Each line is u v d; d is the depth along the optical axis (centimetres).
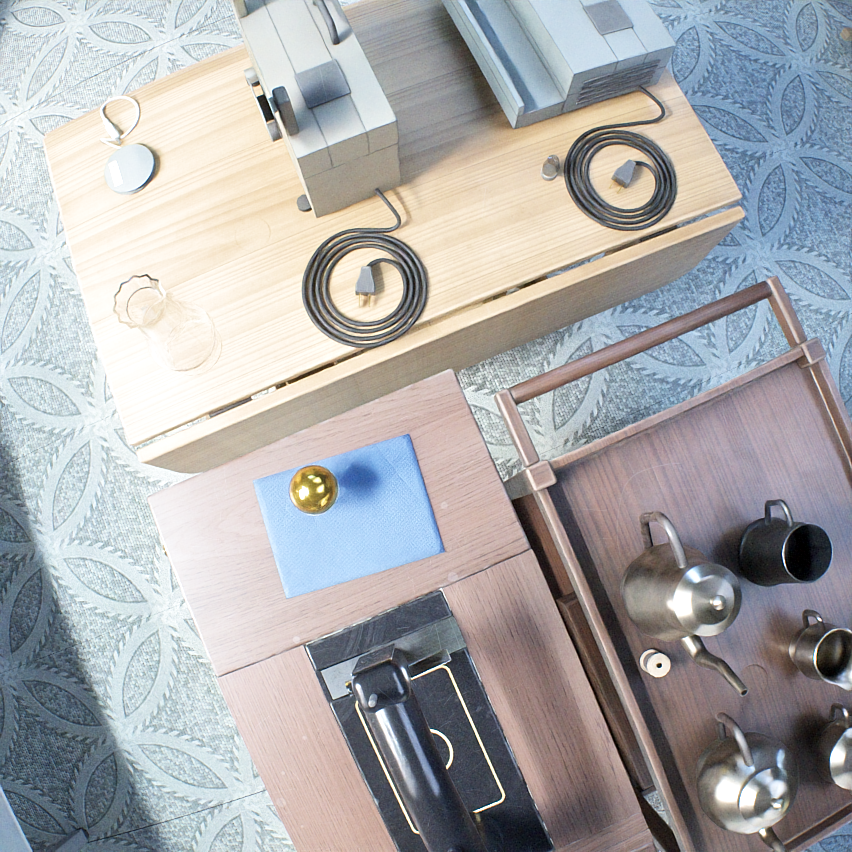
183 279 102.0
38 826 160.0
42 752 163.0
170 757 163.5
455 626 94.2
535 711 93.0
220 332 100.9
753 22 192.0
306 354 100.5
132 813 161.2
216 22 190.8
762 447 100.9
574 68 93.9
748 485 100.1
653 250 105.1
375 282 101.9
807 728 95.1
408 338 103.1
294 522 96.2
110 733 164.1
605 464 100.5
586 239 102.9
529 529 145.8
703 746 95.0
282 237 102.8
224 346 100.6
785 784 79.1
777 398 101.8
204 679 166.3
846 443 99.9
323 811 91.0
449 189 103.9
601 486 100.1
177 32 190.4
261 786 162.8
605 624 97.5
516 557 95.8
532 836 90.1
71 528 171.1
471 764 91.6
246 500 96.7
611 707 131.7
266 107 77.5
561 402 175.6
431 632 94.1
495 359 177.0
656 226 103.3
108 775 162.5
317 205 98.2
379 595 95.1
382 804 90.8
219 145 104.9
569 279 104.3
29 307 178.9
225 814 161.6
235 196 103.7
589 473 100.3
